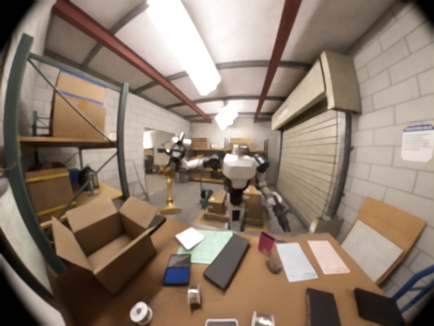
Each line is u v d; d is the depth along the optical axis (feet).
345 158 2.850
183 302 0.605
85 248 0.674
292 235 1.629
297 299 0.574
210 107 10.320
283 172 9.658
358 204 2.193
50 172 0.618
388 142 1.341
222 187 11.986
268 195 2.662
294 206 6.537
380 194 1.501
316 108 4.684
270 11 1.583
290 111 5.984
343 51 2.010
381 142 1.550
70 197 0.885
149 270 0.879
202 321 0.450
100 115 1.461
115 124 4.869
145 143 17.474
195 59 2.878
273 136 12.784
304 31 1.929
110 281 0.469
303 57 3.067
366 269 1.038
